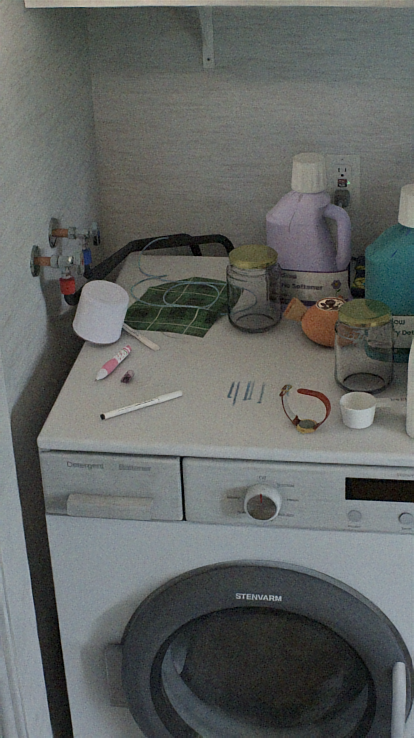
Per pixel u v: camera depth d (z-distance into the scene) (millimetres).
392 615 2220
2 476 2037
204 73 2661
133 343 2423
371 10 2553
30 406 2384
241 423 2175
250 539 2191
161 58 2659
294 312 2386
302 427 2144
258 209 2777
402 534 2145
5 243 2208
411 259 2234
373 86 2622
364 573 2189
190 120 2710
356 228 2764
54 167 2471
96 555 2252
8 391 2256
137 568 2252
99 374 2304
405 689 2189
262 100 2669
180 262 2710
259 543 2192
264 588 2178
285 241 2437
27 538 2393
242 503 2154
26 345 2347
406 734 2336
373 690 2255
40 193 2391
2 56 2144
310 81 2636
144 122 2726
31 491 2408
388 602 2209
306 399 2232
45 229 2432
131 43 2654
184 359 2365
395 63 2594
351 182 2714
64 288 2376
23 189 2291
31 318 2370
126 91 2701
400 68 2597
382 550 2164
